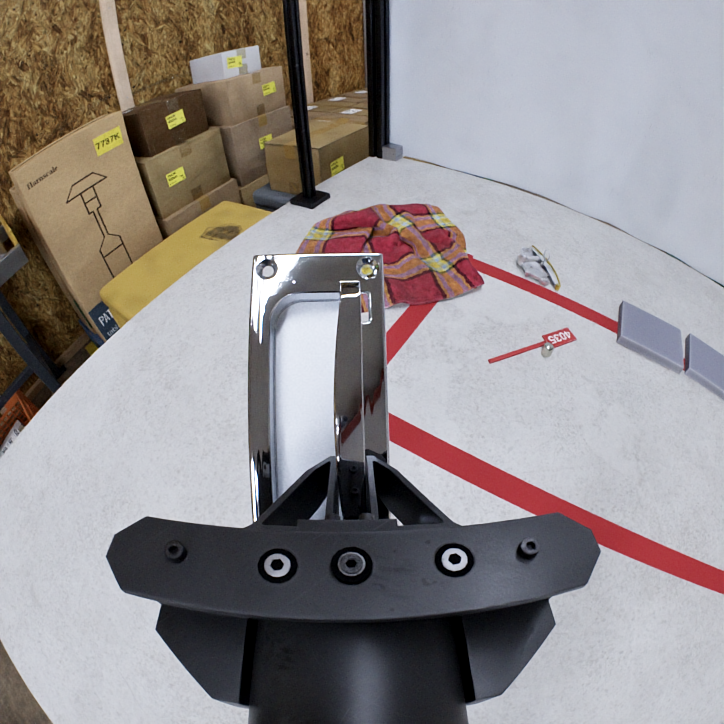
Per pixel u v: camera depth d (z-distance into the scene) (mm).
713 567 241
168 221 1156
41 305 1171
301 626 69
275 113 1342
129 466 353
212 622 77
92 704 168
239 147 1288
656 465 336
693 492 306
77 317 1373
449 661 67
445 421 391
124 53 927
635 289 535
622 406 391
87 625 229
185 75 1250
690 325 481
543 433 376
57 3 506
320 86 2024
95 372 440
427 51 626
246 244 616
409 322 484
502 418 390
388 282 512
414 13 565
